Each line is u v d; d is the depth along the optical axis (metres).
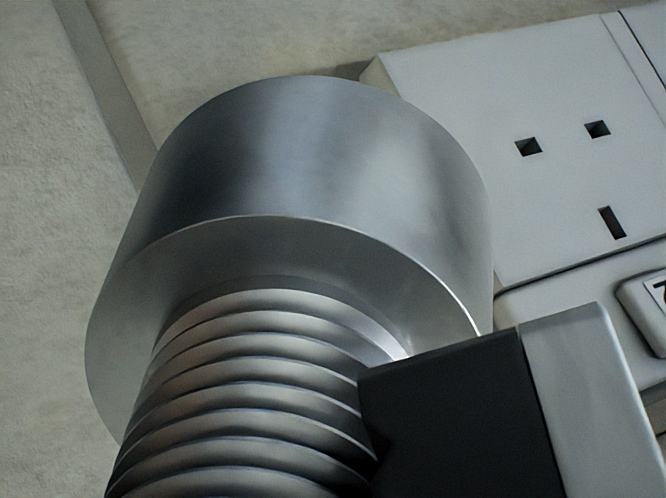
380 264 0.094
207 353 0.090
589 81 0.319
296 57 0.339
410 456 0.071
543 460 0.069
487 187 0.288
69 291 0.279
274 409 0.085
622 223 0.301
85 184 0.293
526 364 0.075
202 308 0.095
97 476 0.263
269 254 0.094
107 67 0.315
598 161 0.307
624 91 0.323
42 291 0.277
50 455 0.261
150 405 0.090
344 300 0.094
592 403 0.070
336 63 0.344
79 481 0.261
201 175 0.099
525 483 0.068
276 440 0.081
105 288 0.097
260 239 0.093
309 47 0.343
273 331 0.092
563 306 0.284
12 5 0.307
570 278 0.288
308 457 0.081
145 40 0.320
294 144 0.100
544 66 0.314
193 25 0.329
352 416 0.086
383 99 0.107
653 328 0.286
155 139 0.311
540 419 0.071
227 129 0.104
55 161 0.292
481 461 0.070
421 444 0.072
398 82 0.291
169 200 0.099
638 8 0.340
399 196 0.098
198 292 0.096
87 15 0.320
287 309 0.092
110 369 0.101
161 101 0.314
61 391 0.268
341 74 0.343
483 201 0.110
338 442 0.084
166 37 0.324
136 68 0.316
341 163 0.098
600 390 0.071
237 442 0.081
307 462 0.082
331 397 0.088
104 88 0.312
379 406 0.075
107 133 0.303
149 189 0.105
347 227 0.092
